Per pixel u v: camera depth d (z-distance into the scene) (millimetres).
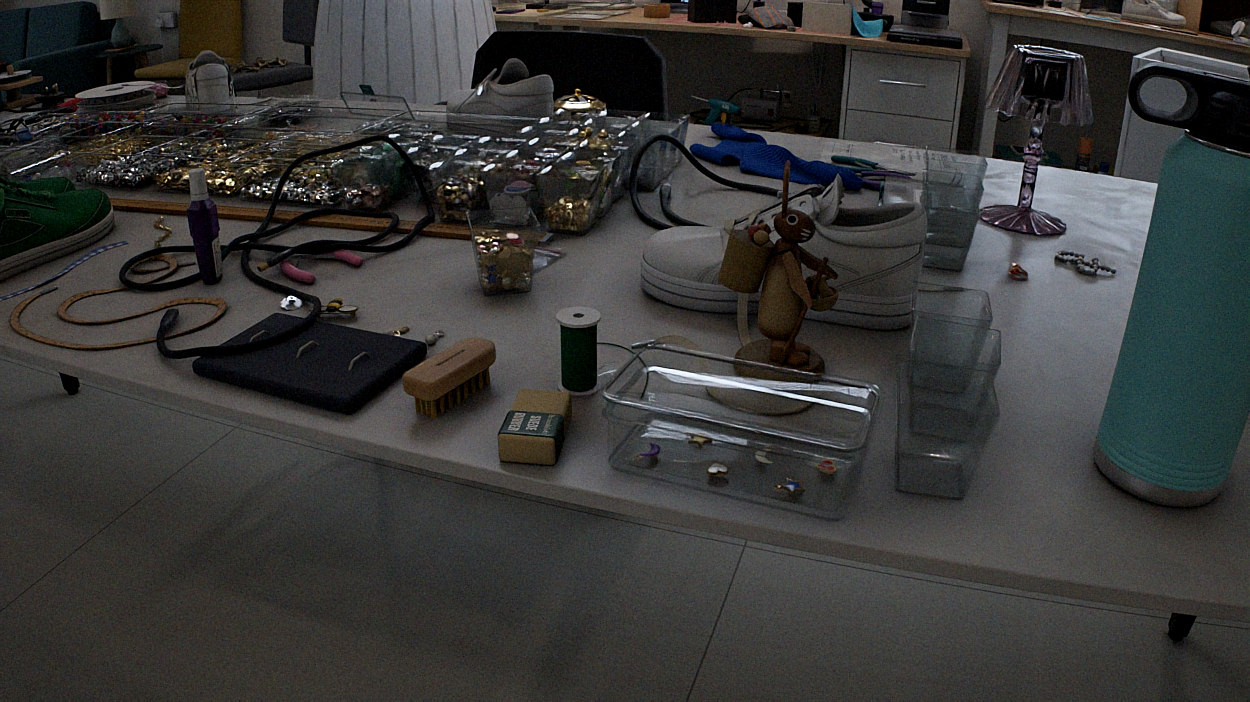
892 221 679
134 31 4780
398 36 2764
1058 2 3134
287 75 3889
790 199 735
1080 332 723
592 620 1461
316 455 1886
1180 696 1257
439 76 2852
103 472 1776
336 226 926
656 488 512
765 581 1558
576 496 513
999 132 3582
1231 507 488
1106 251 922
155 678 1268
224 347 622
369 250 842
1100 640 1393
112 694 1224
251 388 600
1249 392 455
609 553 1623
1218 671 1297
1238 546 452
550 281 797
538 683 1328
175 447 1885
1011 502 500
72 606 1392
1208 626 1400
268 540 1612
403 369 628
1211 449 467
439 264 831
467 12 2872
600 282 797
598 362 655
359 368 612
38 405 2019
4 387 2093
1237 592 417
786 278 608
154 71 4237
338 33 2793
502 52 1926
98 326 693
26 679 1222
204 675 1288
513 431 527
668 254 735
